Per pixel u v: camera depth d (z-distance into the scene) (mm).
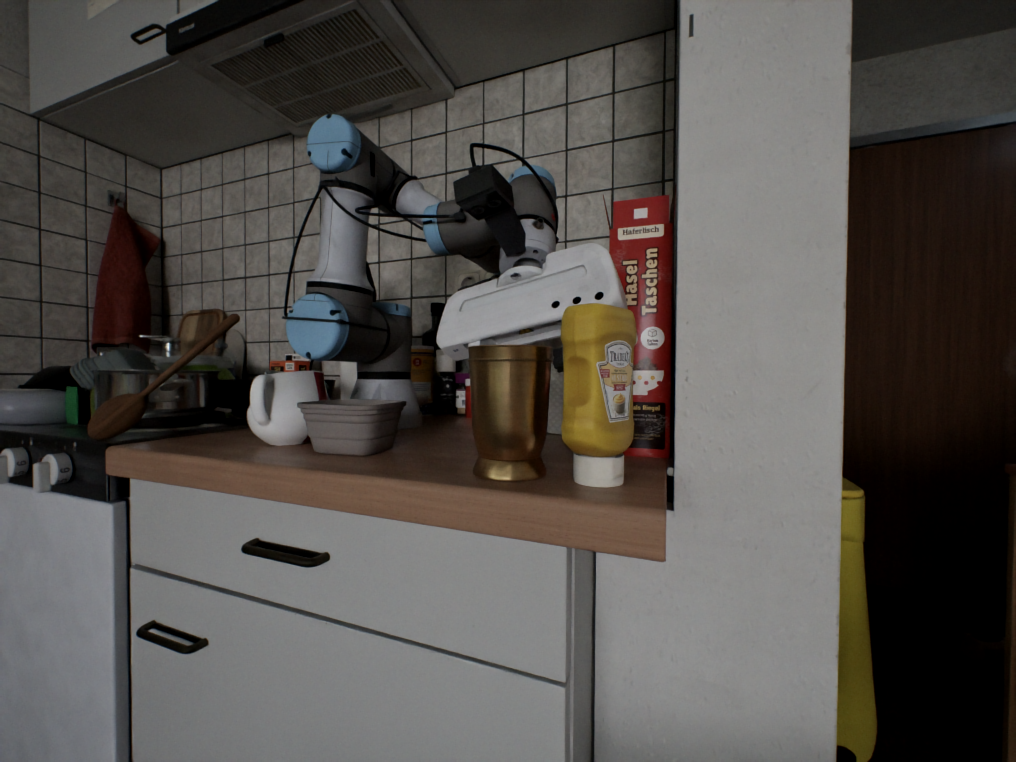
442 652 363
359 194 573
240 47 867
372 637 388
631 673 410
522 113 962
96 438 523
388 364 682
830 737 352
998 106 1787
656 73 855
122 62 981
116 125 1182
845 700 1018
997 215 1764
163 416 649
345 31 825
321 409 452
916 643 1553
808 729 357
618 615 414
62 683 565
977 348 1794
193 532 479
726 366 376
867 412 1935
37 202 1155
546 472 387
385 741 384
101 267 1272
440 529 360
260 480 415
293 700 425
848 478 1965
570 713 342
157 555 504
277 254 1245
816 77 348
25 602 598
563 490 327
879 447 1921
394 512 357
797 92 353
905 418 1885
